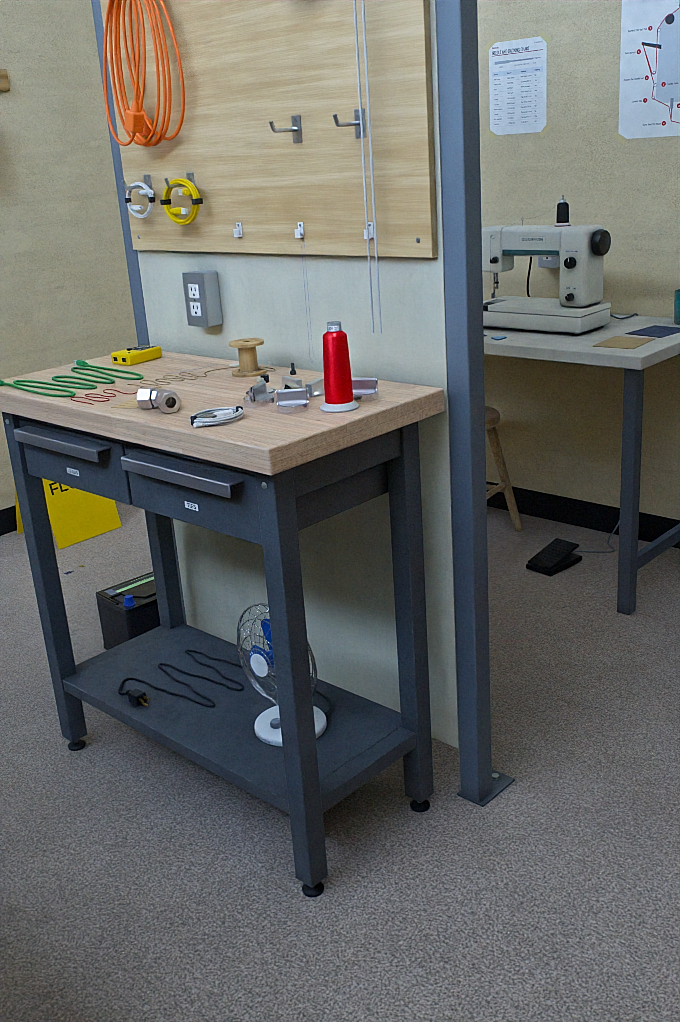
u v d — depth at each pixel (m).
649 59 2.928
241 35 1.920
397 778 2.238
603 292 3.246
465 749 2.105
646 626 2.832
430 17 1.649
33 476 2.200
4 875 2.022
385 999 1.665
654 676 2.574
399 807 2.141
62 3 3.675
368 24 1.715
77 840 2.111
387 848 2.019
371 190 1.816
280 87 1.891
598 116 3.084
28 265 3.771
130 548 3.673
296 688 1.742
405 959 1.743
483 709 2.066
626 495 2.788
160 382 2.046
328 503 1.786
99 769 2.352
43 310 3.850
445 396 1.863
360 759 1.970
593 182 3.158
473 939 1.776
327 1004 1.663
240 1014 1.656
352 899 1.890
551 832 2.031
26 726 2.555
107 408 1.863
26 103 3.647
